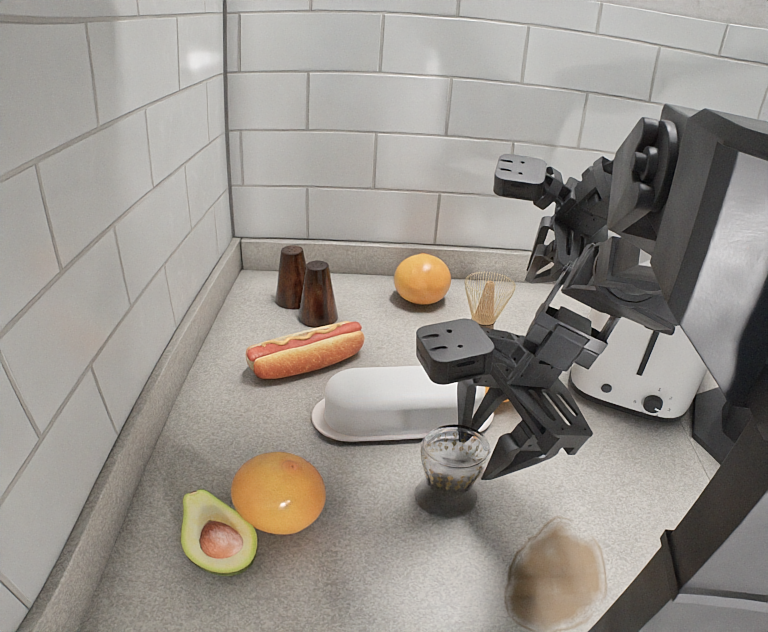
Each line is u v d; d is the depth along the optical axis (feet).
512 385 1.441
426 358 1.321
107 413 1.565
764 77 2.366
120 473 1.567
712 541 0.354
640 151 0.431
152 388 1.867
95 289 1.469
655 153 0.403
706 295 0.305
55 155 1.169
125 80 1.459
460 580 1.490
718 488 0.371
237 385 2.209
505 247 3.016
